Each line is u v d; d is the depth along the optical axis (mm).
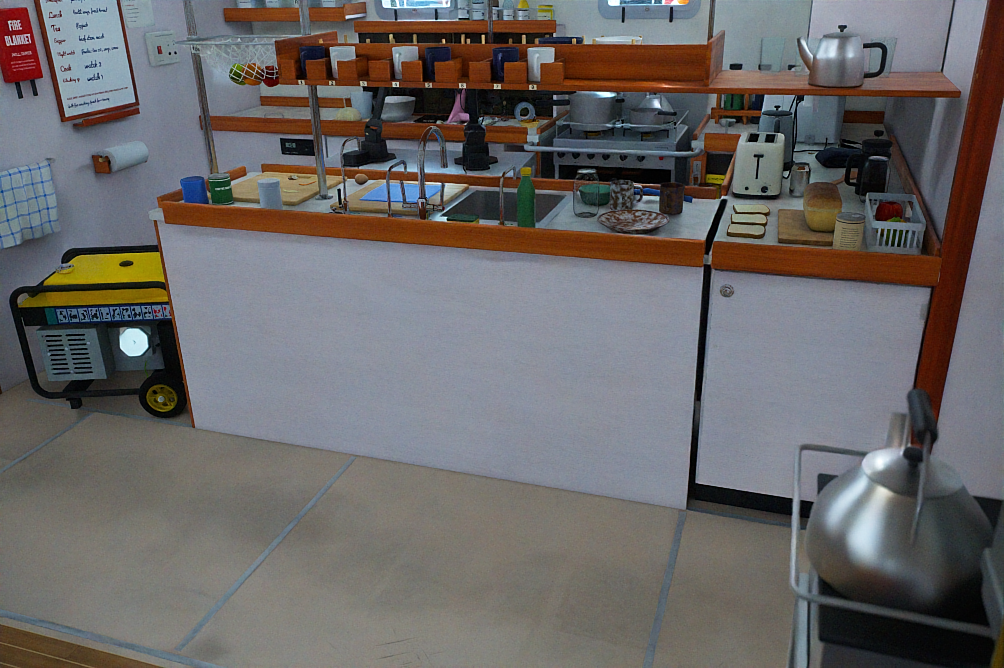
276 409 3288
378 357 3040
